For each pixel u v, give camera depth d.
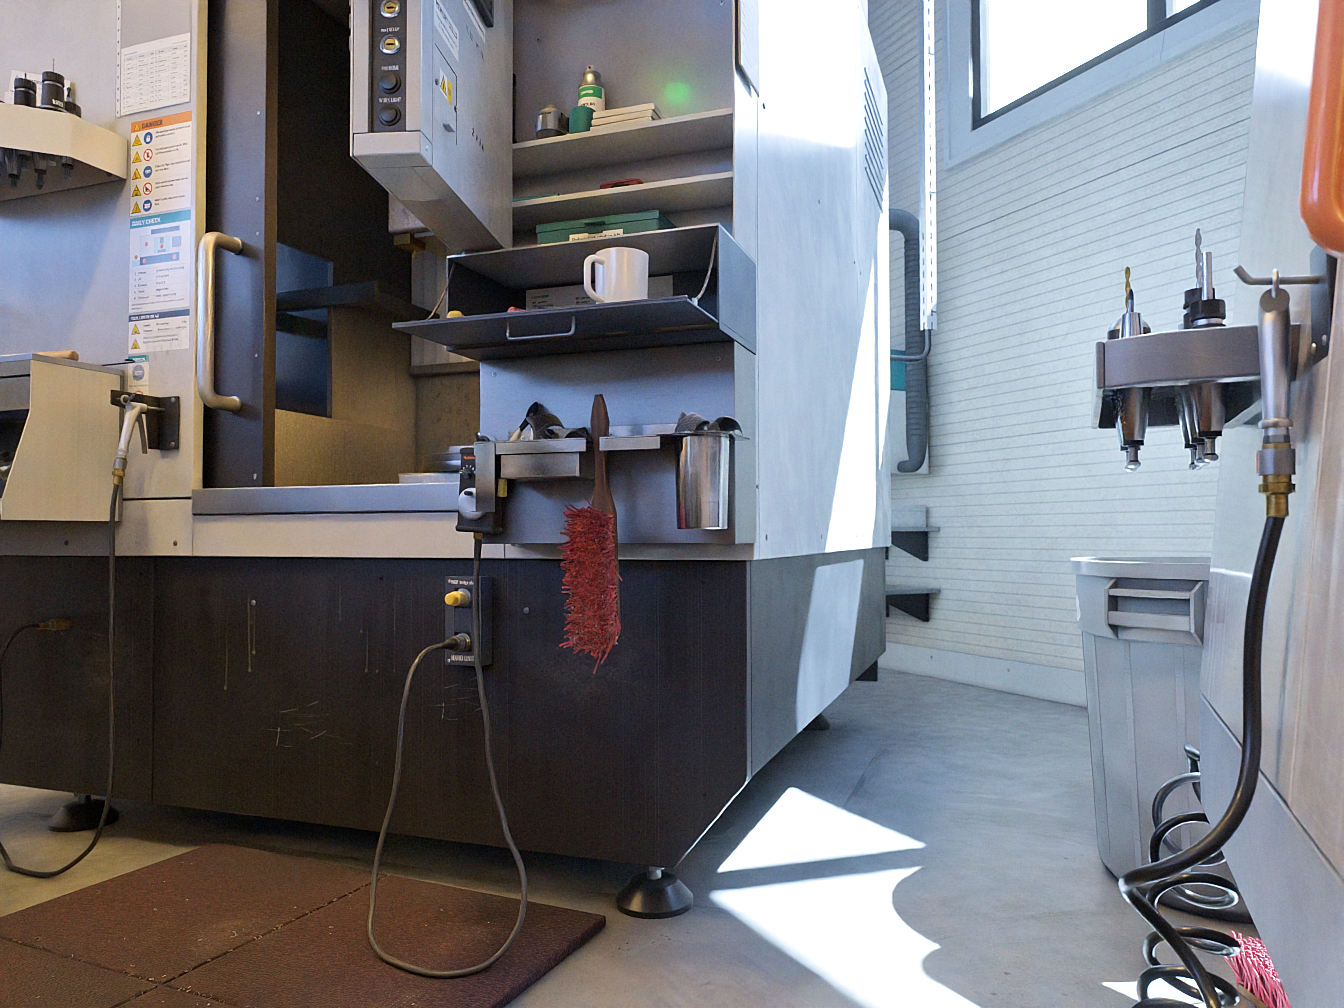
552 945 1.539
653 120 1.581
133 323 2.123
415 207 1.368
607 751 1.715
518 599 1.785
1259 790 0.793
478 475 1.523
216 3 2.123
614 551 1.481
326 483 2.837
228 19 2.110
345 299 2.840
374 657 1.895
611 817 1.709
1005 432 4.144
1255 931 1.633
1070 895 1.797
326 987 1.399
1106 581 1.806
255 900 1.733
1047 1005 1.379
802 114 2.033
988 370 4.238
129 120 2.143
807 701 2.105
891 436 4.439
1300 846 0.646
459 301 1.612
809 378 2.071
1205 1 3.337
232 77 2.101
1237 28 3.216
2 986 1.405
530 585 1.777
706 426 1.426
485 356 1.628
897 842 2.109
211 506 2.021
